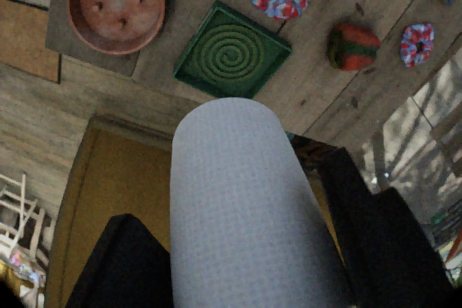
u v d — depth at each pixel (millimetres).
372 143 1883
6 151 1710
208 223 54
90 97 1405
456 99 1662
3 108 1393
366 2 385
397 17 402
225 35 407
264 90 494
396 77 494
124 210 1173
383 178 2213
